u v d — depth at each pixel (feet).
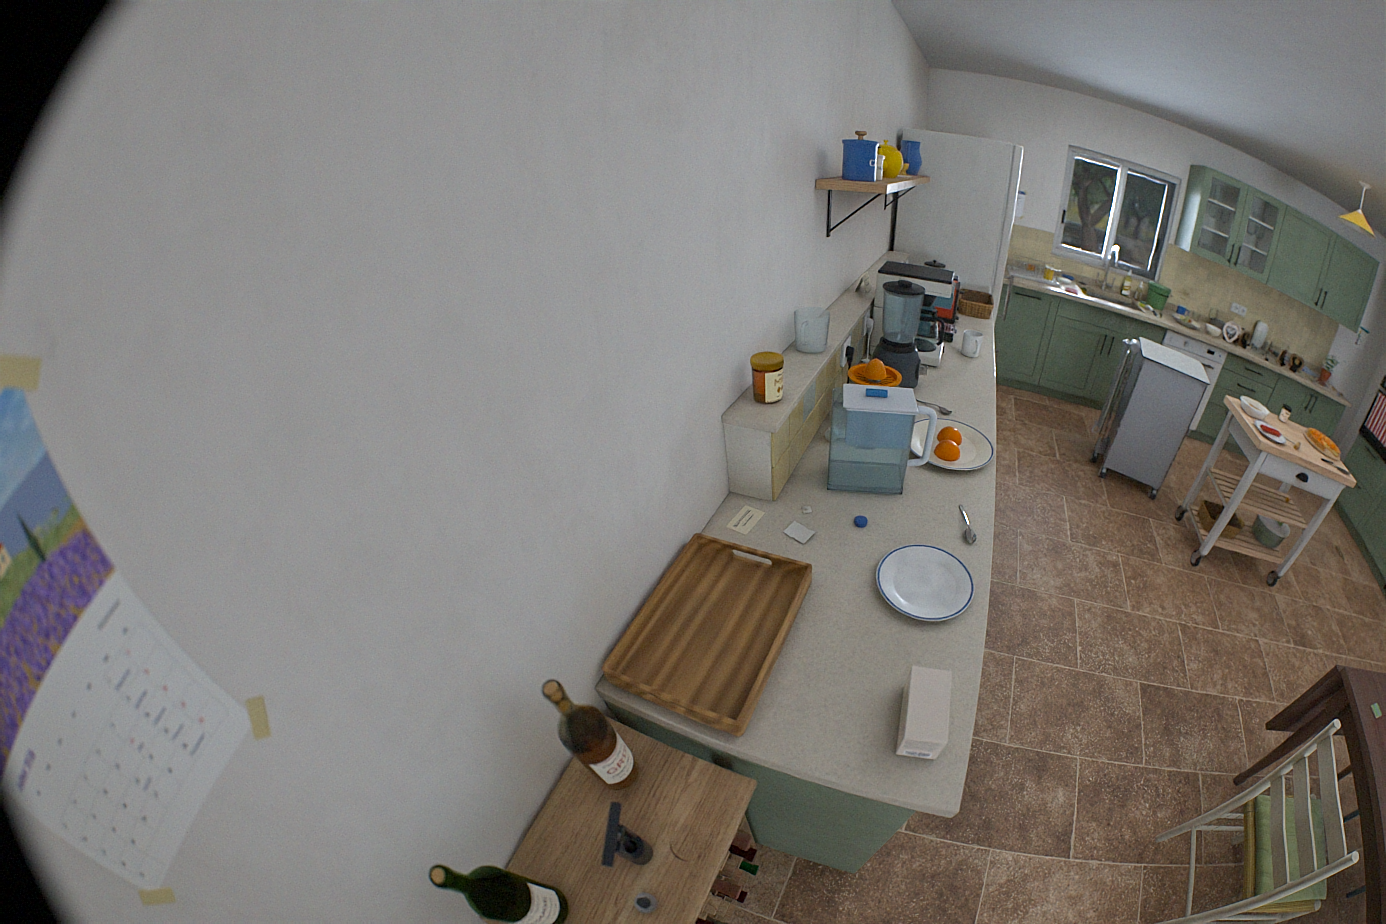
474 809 1.625
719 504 3.776
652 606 2.871
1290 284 7.546
